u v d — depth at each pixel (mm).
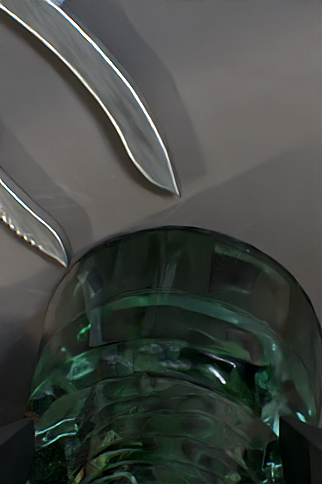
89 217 210
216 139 196
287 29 181
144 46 187
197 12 182
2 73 194
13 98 197
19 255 218
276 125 192
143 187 204
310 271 210
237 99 190
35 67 192
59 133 200
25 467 151
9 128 201
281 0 179
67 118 198
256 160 197
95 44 181
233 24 182
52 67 192
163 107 194
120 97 187
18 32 189
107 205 208
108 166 203
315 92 188
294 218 204
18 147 203
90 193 207
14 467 143
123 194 206
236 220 206
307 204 201
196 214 206
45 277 221
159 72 190
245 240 208
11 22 188
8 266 220
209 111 193
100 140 199
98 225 211
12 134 201
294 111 190
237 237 208
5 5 179
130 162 201
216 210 205
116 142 199
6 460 138
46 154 203
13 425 150
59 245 208
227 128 194
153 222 209
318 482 132
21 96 196
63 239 209
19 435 146
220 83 189
